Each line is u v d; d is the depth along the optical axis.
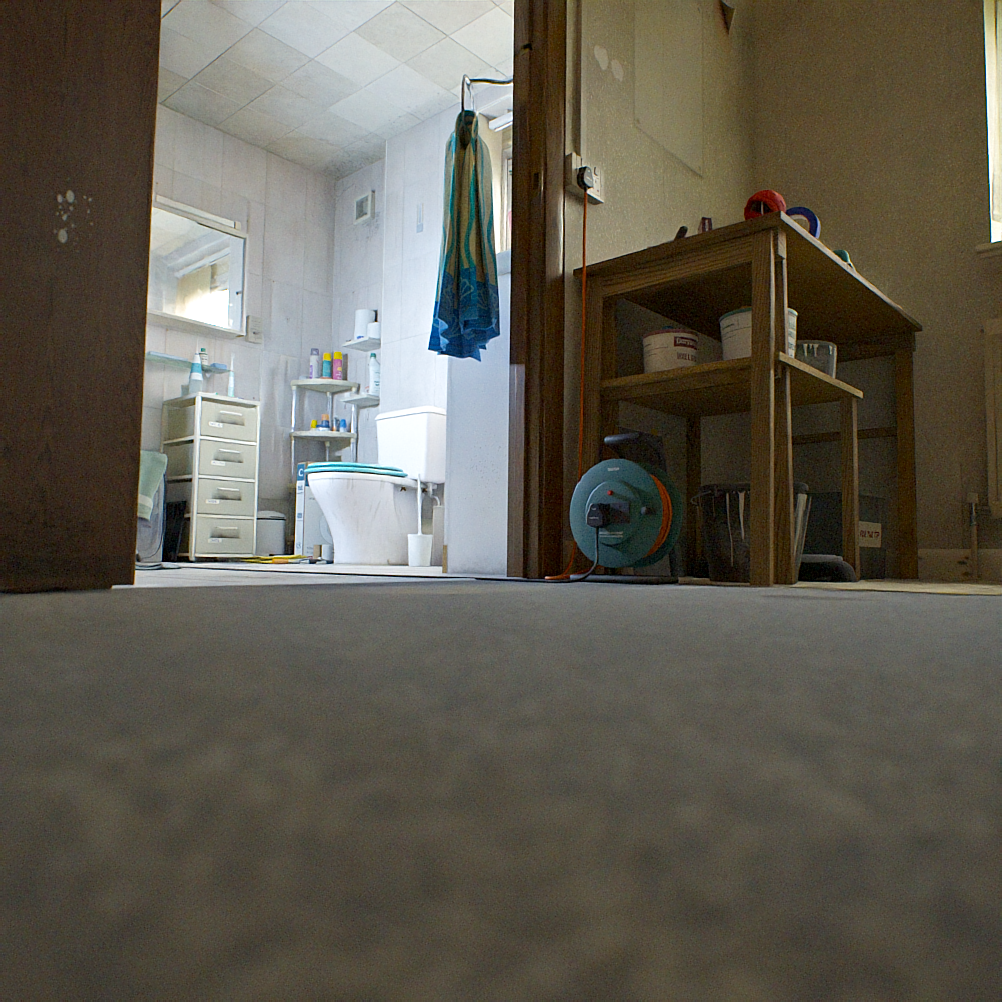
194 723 0.269
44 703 0.300
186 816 0.175
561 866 0.150
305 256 4.771
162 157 4.133
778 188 2.896
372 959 0.115
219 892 0.136
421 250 4.201
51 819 0.172
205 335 4.273
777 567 1.754
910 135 2.604
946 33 2.550
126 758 0.223
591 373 2.006
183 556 4.133
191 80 3.917
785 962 0.115
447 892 0.138
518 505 1.960
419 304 4.184
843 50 2.769
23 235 1.014
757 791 0.200
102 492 1.090
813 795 0.197
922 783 0.209
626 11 2.327
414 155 4.290
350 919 0.127
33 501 1.014
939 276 2.519
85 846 0.157
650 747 0.244
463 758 0.228
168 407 4.105
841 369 2.704
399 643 0.516
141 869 0.146
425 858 0.153
